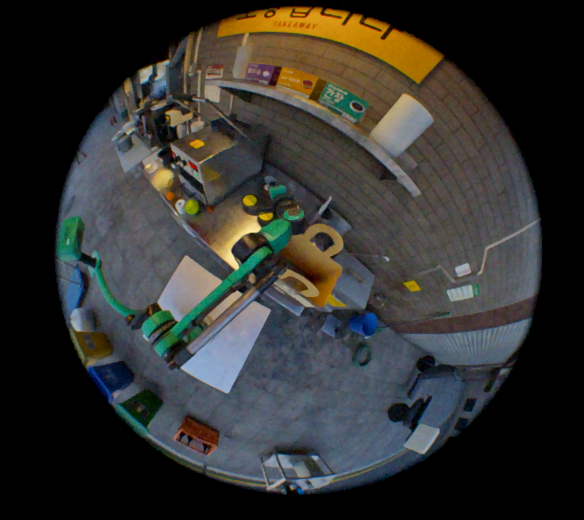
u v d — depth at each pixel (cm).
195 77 31.0
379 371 146.0
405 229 64.7
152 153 130.7
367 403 118.7
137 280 86.1
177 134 154.3
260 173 82.9
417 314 113.2
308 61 22.5
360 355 147.4
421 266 73.3
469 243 39.6
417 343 171.4
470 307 57.2
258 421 76.7
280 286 49.0
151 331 9.9
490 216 23.2
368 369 142.6
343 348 144.3
